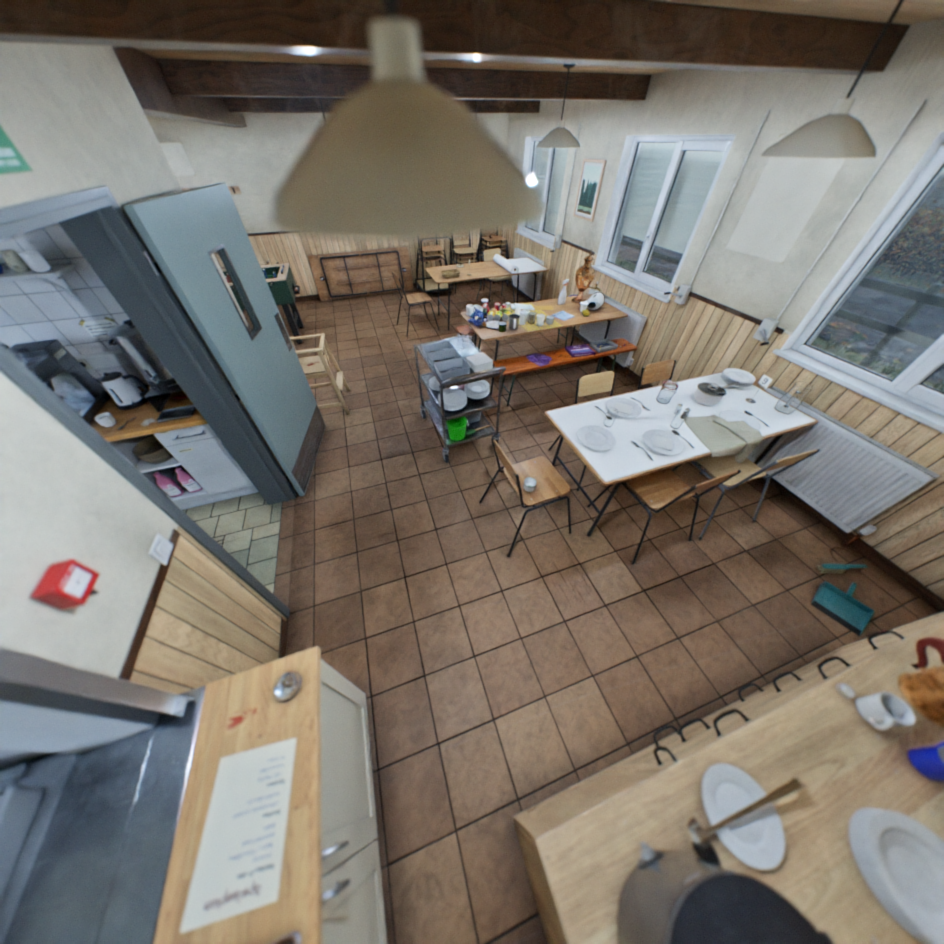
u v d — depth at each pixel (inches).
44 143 43.20
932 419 74.92
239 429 85.41
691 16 54.76
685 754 42.25
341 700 52.81
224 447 91.36
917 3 54.99
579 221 169.34
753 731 39.21
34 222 38.62
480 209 13.29
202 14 40.40
